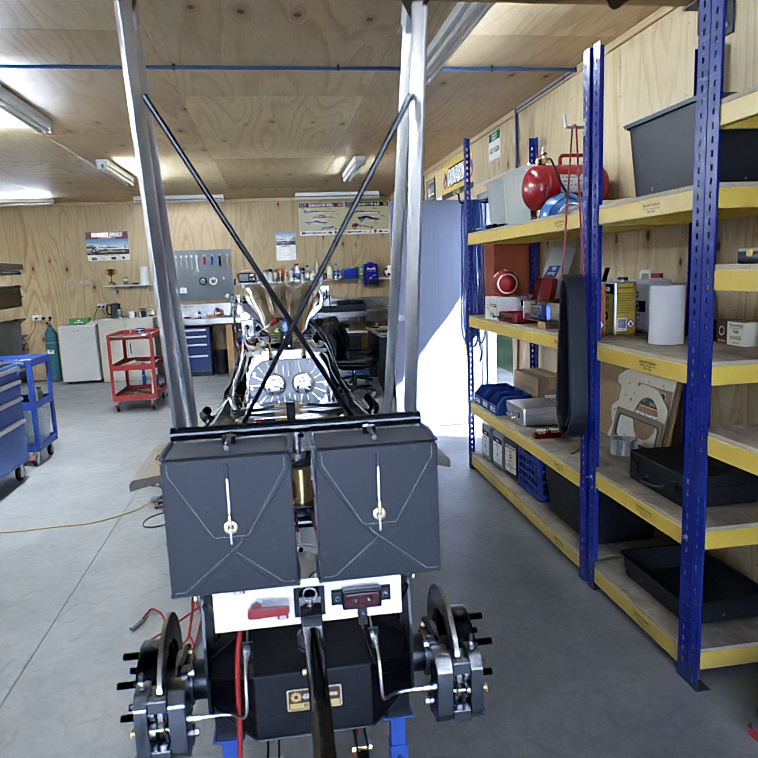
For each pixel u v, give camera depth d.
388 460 1.145
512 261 4.765
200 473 1.099
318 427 1.261
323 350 2.538
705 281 2.092
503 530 3.729
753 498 2.470
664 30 3.151
